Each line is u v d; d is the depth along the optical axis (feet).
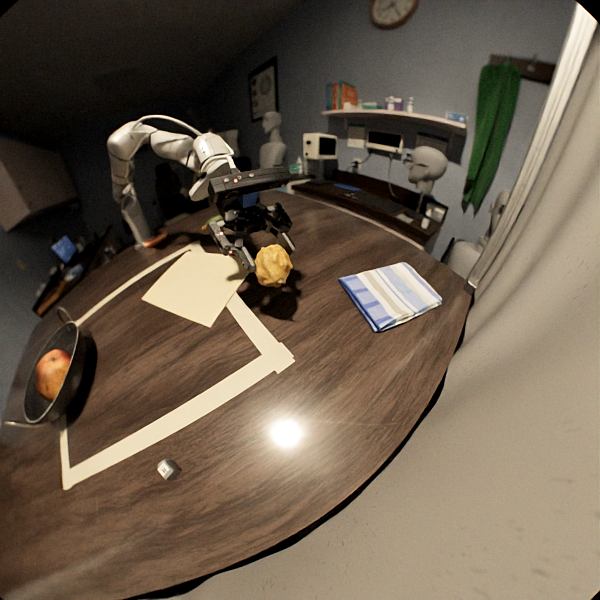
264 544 0.336
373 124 2.490
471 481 0.165
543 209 0.300
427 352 0.994
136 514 0.295
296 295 1.344
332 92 2.065
